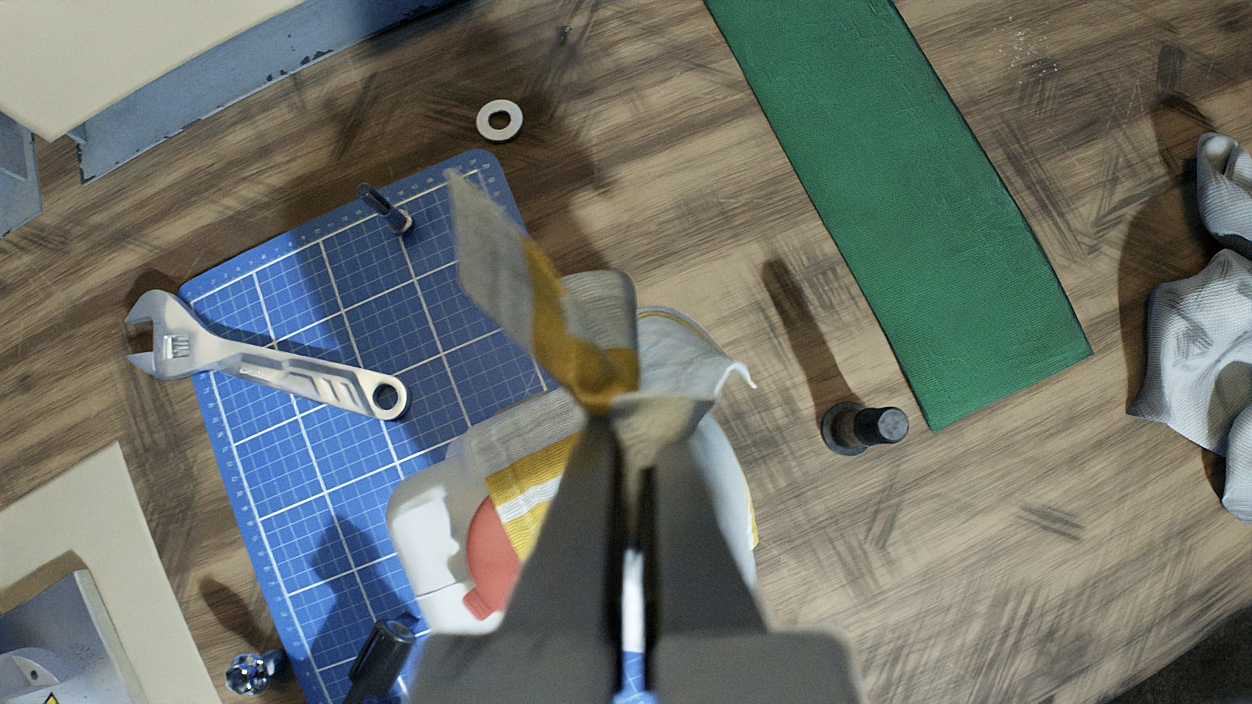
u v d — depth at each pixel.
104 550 0.435
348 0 0.480
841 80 0.462
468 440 0.276
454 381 0.445
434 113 0.471
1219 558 0.425
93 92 0.378
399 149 0.468
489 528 0.253
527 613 0.068
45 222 0.467
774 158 0.464
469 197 0.114
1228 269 0.393
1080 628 0.422
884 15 0.471
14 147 0.459
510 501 0.250
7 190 0.467
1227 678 1.164
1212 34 0.476
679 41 0.476
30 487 0.441
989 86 0.470
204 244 0.462
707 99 0.470
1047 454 0.437
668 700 0.055
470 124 0.470
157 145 0.472
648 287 0.454
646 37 0.476
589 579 0.072
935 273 0.444
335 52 0.477
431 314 0.451
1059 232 0.456
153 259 0.461
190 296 0.454
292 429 0.442
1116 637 0.421
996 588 0.427
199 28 0.379
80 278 0.461
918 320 0.441
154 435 0.445
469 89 0.473
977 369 0.436
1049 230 0.456
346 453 0.440
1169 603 0.423
